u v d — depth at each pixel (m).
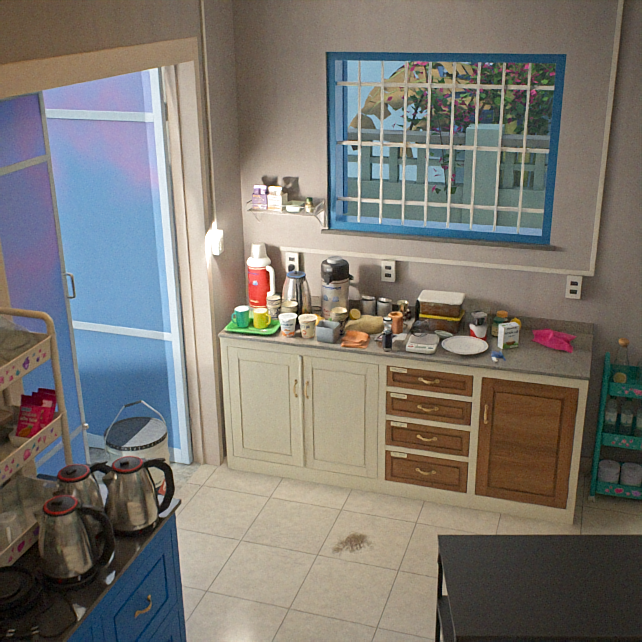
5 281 2.934
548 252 4.446
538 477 4.322
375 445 4.553
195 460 4.977
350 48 4.392
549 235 4.434
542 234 4.443
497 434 4.309
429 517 4.438
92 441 5.120
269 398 4.659
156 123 4.236
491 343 4.420
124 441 4.422
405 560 4.113
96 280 4.698
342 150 4.753
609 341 4.513
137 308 4.674
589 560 2.672
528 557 2.690
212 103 4.397
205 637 3.649
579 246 4.386
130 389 4.890
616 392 4.280
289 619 3.744
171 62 3.903
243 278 5.031
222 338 4.614
